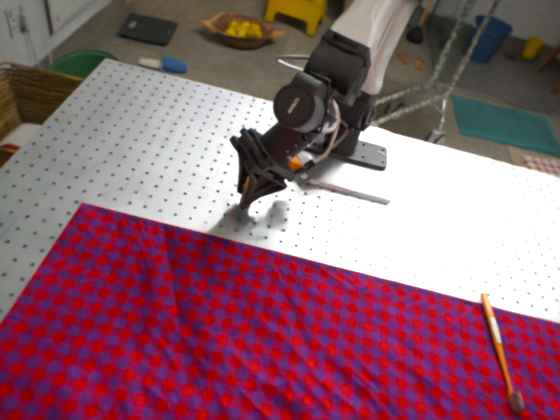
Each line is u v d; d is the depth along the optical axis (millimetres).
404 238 778
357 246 744
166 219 705
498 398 603
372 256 735
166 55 2546
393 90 2779
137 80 946
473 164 975
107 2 2627
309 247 722
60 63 2073
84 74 2209
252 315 617
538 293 750
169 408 514
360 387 576
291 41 2965
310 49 2939
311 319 631
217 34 2723
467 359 635
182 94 942
